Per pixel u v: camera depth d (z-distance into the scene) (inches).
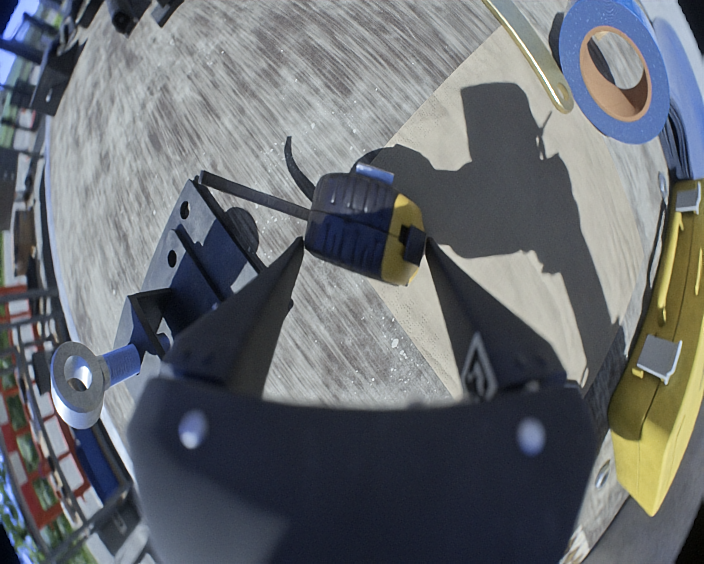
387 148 7.05
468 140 6.79
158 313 7.11
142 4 7.75
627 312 6.27
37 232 42.79
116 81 8.09
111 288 8.52
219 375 2.40
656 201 5.51
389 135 7.07
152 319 6.91
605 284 6.38
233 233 7.68
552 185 6.53
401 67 6.90
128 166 8.10
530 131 6.51
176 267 7.30
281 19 7.14
